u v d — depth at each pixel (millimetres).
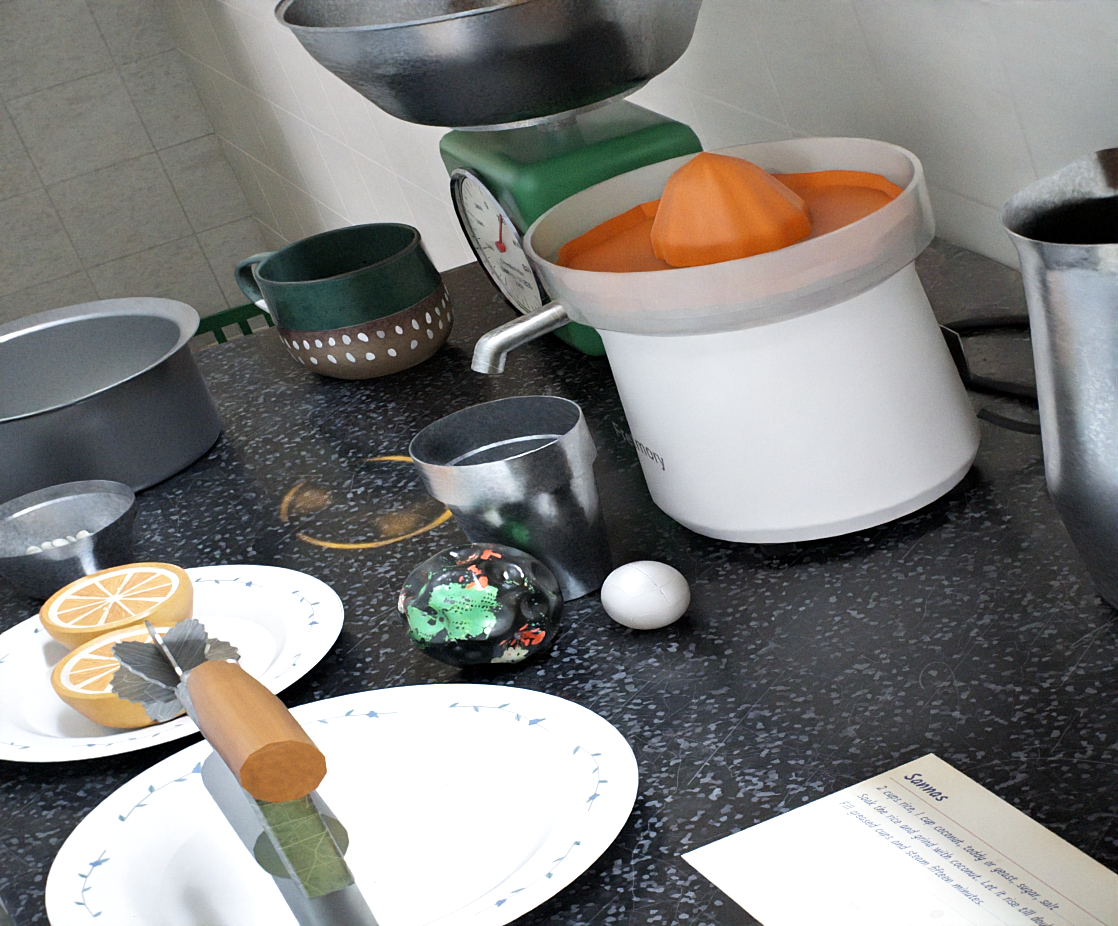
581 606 1155
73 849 1022
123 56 3412
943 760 971
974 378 1272
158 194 3509
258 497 1351
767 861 935
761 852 941
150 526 1349
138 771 1106
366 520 1294
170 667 912
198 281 3581
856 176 1175
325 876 767
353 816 1023
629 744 1035
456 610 1084
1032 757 958
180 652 913
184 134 3486
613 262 1160
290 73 2856
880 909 891
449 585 1091
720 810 975
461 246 2554
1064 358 969
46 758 1103
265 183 3351
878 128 1480
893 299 1113
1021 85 1287
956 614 1071
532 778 1015
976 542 1126
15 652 1214
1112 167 1013
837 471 1124
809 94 1546
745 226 1105
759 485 1131
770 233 1108
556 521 1134
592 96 1318
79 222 3488
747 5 1557
